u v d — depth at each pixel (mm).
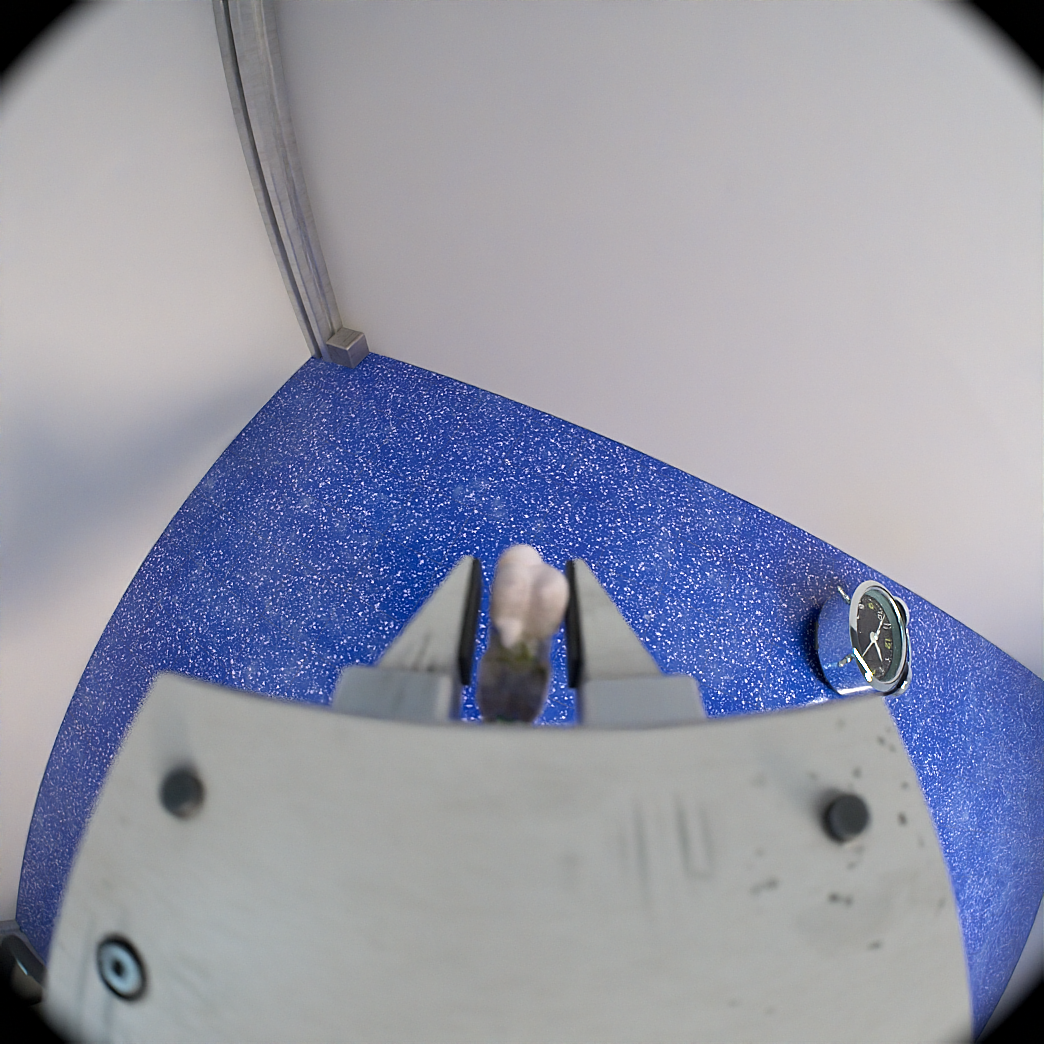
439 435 462
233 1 99
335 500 419
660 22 121
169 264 261
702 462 431
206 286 314
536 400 473
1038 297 110
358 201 323
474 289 375
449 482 435
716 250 246
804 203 184
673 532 421
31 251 123
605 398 423
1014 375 162
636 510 430
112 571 328
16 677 205
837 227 184
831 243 195
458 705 80
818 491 376
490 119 221
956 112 68
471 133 236
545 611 86
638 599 387
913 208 139
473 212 301
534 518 420
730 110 156
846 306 224
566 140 220
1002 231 103
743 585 397
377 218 336
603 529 418
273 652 344
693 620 379
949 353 194
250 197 298
